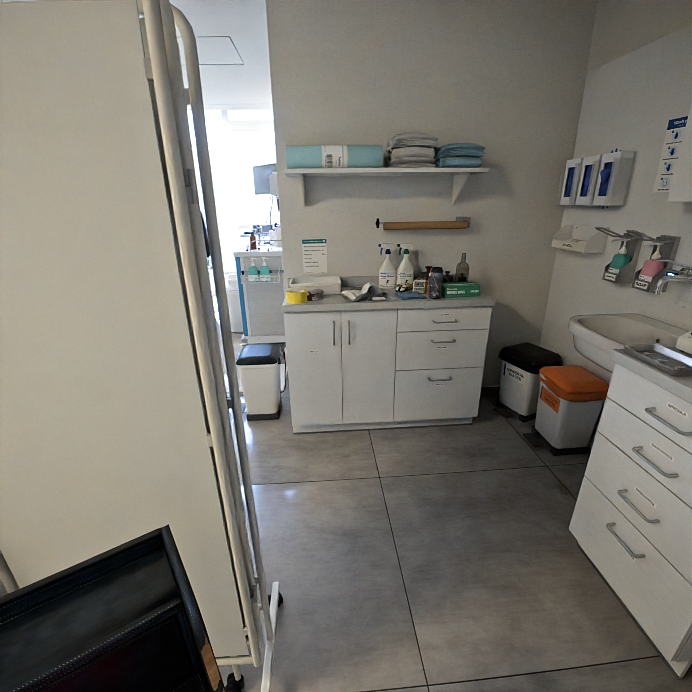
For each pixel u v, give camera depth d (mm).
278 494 1849
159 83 482
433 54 1959
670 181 1564
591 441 2124
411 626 1252
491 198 2251
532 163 2193
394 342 2089
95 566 479
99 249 559
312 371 2118
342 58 1938
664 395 1045
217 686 404
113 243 558
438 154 1968
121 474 709
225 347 769
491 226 2312
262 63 3195
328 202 2195
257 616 944
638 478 1144
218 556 803
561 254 2331
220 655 930
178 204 537
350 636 1225
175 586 471
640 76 1678
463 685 1087
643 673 1094
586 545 1389
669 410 1031
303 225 2232
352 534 1617
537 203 2280
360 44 1920
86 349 615
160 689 473
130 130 506
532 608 1297
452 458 2091
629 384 1170
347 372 2136
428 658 1158
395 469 2013
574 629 1225
